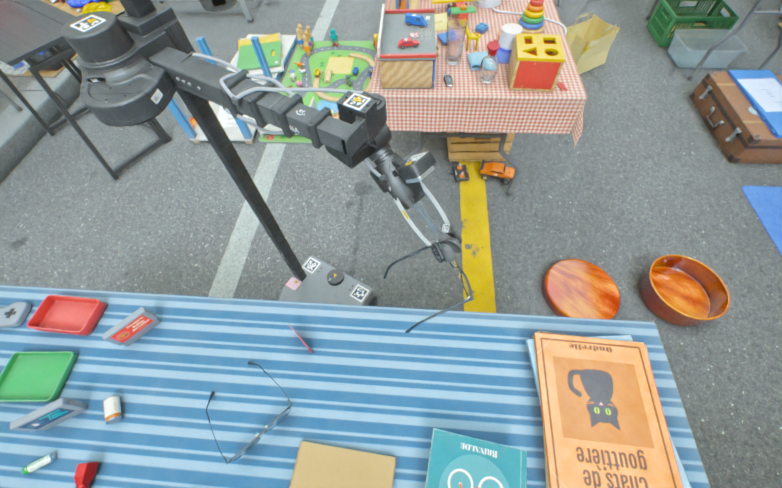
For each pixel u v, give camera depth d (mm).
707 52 2249
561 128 1314
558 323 785
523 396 707
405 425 687
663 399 694
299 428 691
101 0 3057
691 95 2292
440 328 789
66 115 1768
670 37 2574
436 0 1464
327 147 601
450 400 708
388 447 668
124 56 582
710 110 2136
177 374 757
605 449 619
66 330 789
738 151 1934
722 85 2086
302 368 753
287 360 764
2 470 672
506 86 1257
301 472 642
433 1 1461
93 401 734
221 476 653
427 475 587
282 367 756
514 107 1259
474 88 1257
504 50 1294
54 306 852
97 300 826
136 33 617
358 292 1472
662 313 1489
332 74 2599
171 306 844
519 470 586
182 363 769
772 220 1764
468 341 770
